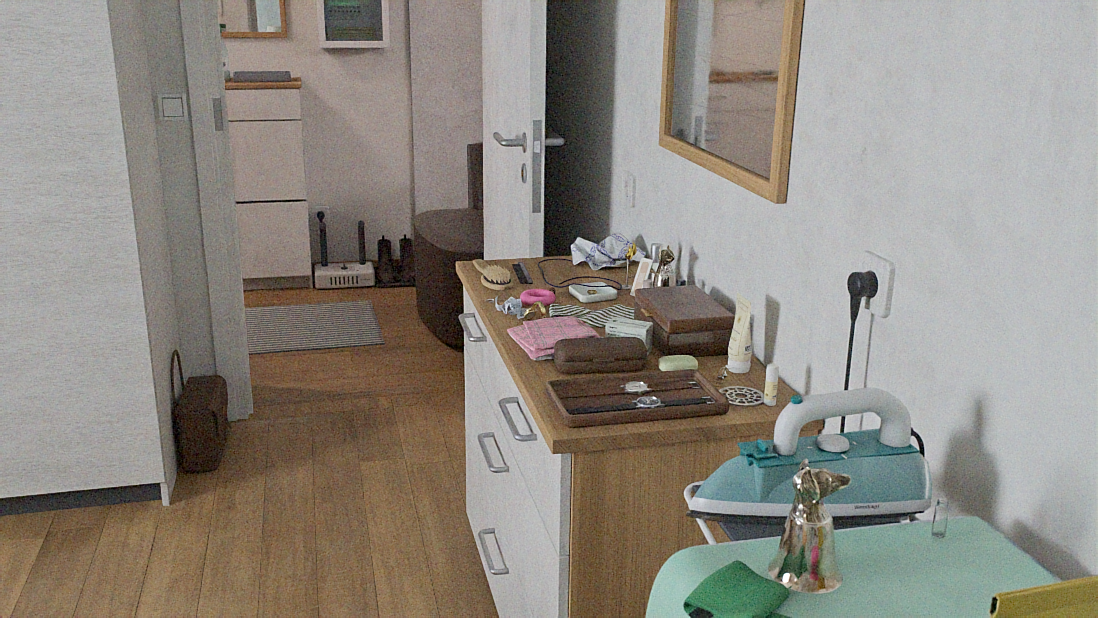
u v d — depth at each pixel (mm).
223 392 3244
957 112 1272
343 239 5124
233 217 3323
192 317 3352
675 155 2241
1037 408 1164
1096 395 1076
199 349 3390
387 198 5110
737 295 1809
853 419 1562
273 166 4675
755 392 1725
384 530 2825
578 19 2947
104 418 2803
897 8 1385
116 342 2746
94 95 2547
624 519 1631
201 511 2914
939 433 1349
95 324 2720
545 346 1839
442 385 3797
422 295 4308
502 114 2946
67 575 2611
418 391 3742
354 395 3701
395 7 4837
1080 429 1102
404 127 5020
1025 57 1149
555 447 1552
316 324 4409
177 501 2967
